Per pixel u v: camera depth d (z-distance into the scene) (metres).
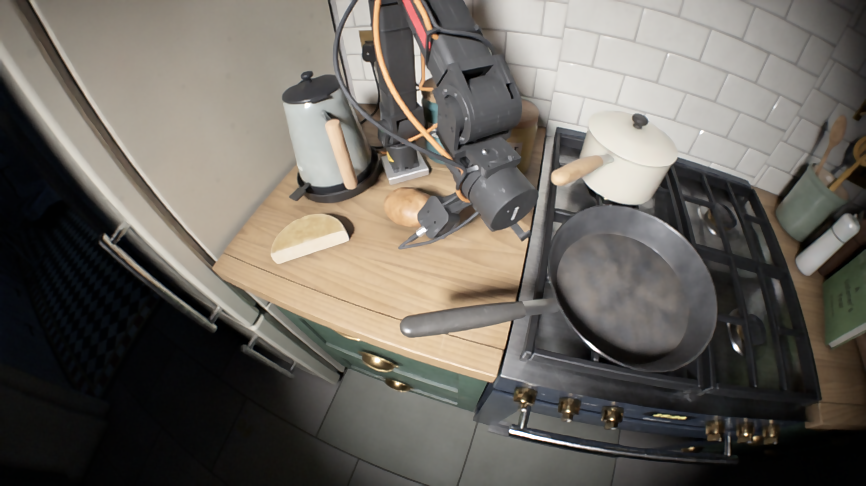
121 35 0.241
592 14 0.485
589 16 0.491
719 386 0.303
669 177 0.595
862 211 0.404
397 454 1.018
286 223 0.560
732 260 0.429
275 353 1.043
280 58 0.548
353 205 0.581
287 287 0.470
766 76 0.399
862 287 0.268
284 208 0.586
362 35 0.670
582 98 0.634
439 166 0.642
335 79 0.486
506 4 0.530
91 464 0.787
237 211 0.556
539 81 0.641
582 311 0.393
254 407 1.115
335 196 0.574
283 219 0.567
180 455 0.930
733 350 0.364
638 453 0.405
